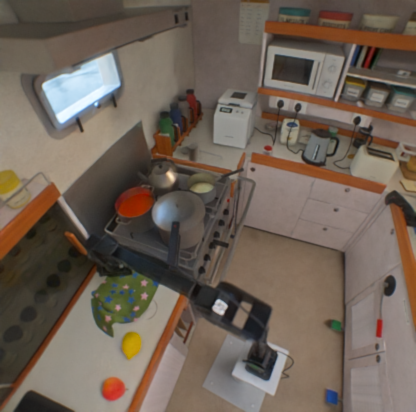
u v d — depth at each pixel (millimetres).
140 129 1372
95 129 1026
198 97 2031
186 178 1451
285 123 1539
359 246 1680
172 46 1426
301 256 2060
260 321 449
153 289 954
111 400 648
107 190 1226
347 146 1689
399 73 1182
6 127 641
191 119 1789
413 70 1302
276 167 1549
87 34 437
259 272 1966
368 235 1569
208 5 1438
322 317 1686
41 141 773
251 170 1666
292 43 1313
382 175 1326
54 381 712
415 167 1422
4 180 584
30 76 660
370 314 1253
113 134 1160
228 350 1542
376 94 1255
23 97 664
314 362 1473
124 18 525
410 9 1125
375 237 1453
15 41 381
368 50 1202
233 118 1481
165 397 1140
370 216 1575
